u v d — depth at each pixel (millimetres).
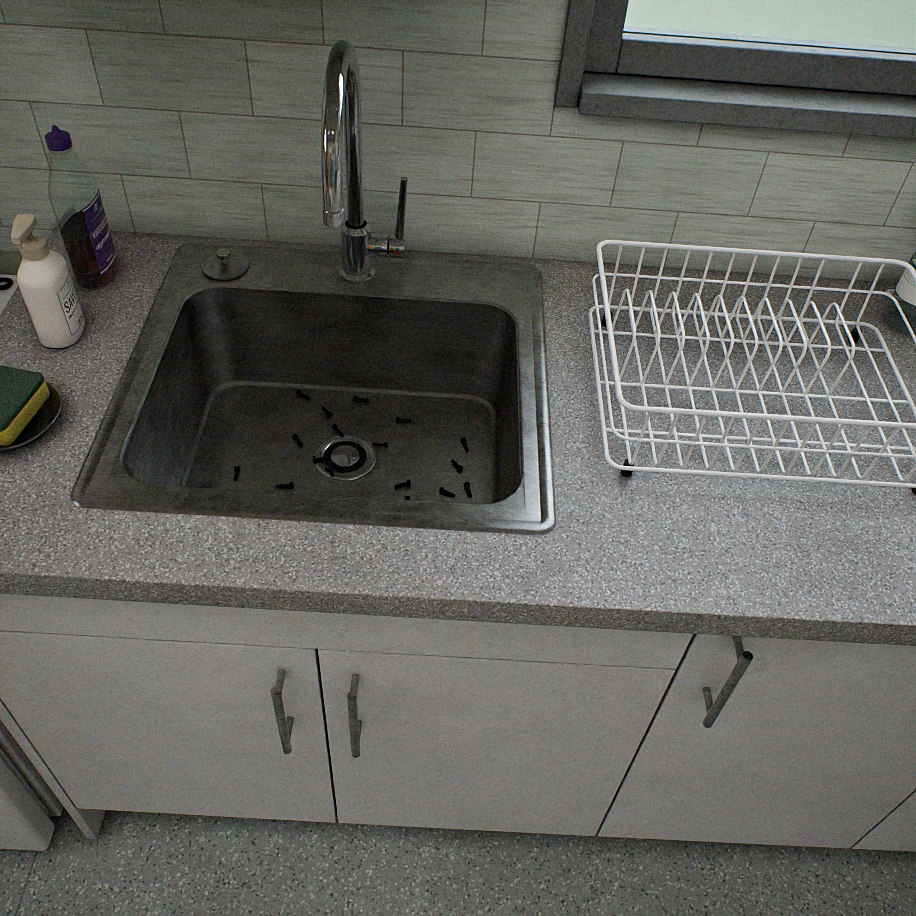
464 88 1131
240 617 1008
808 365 1183
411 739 1230
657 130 1164
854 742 1196
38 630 1044
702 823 1428
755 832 1451
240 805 1432
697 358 1180
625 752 1240
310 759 1290
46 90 1149
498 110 1151
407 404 1332
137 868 1550
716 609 906
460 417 1319
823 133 1159
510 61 1103
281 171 1225
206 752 1284
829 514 1003
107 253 1197
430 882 1563
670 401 1118
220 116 1168
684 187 1224
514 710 1156
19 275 1047
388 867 1576
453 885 1562
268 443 1260
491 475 1243
